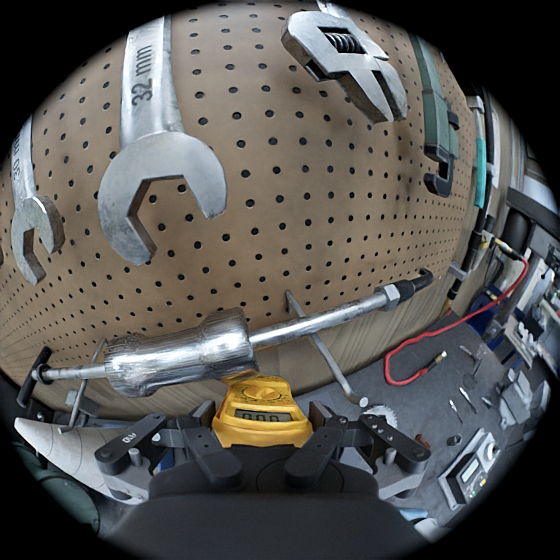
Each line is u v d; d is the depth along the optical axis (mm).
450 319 530
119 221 57
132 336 113
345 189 140
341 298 230
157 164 50
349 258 192
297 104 84
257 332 129
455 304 621
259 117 88
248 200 129
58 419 255
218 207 69
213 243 143
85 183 70
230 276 167
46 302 101
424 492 120
